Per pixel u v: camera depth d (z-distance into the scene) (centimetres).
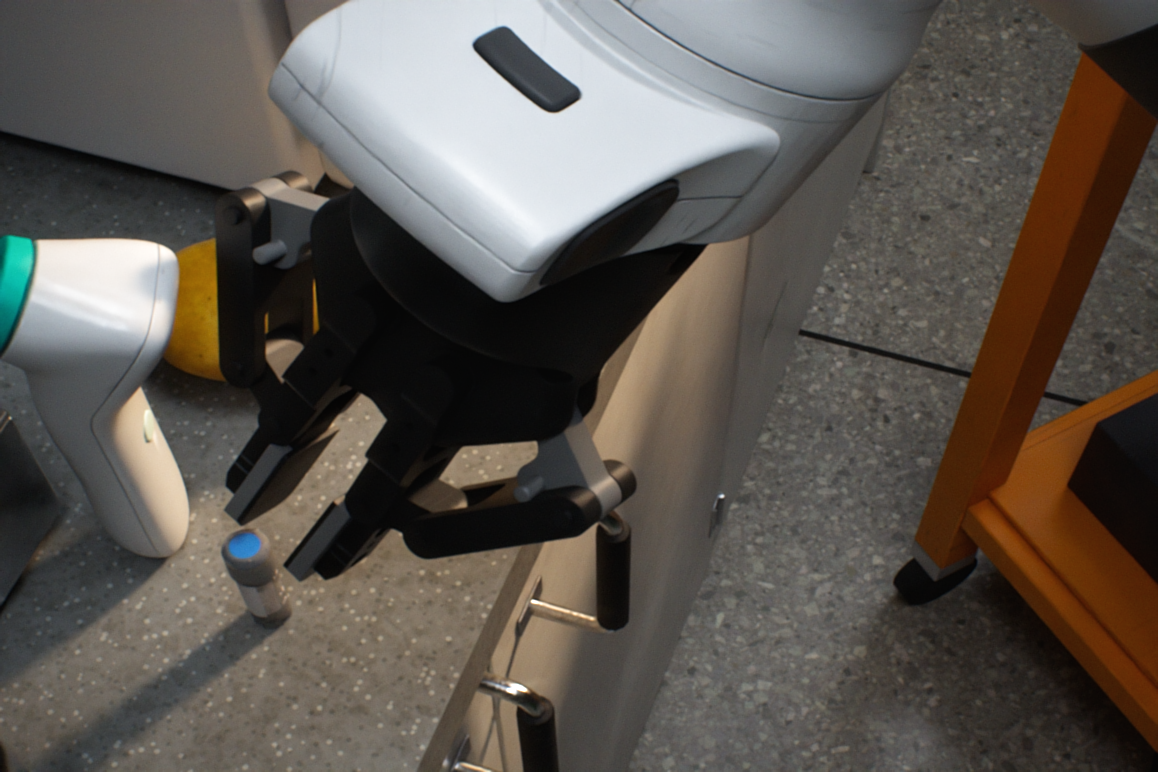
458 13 32.4
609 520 65.4
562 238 30.6
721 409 120.0
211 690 52.4
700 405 109.0
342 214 42.3
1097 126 95.9
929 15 34.2
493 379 41.9
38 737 51.6
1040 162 181.4
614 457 84.8
